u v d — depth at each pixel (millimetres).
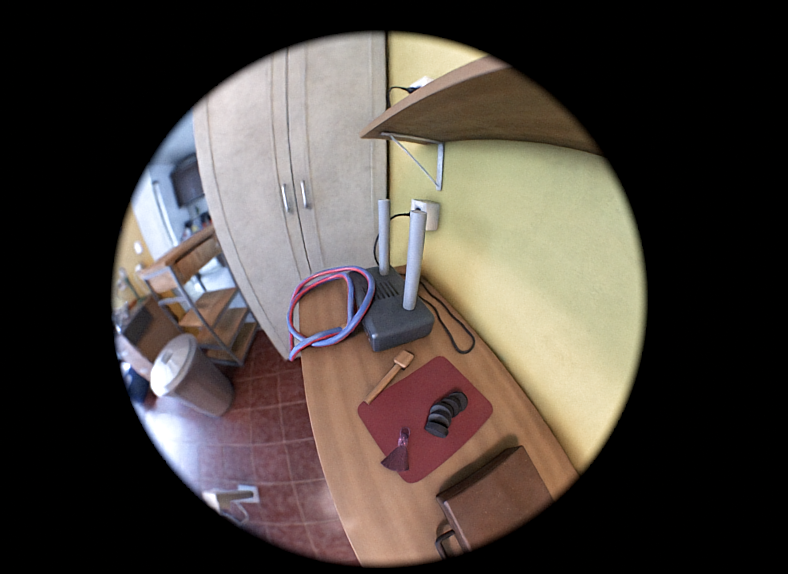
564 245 158
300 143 417
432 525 101
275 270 691
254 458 563
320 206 606
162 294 713
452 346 374
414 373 324
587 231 114
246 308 1218
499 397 263
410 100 124
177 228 1544
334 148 475
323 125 399
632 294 62
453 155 303
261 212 520
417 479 168
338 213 652
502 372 306
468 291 417
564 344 180
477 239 342
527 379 261
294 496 445
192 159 1261
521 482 101
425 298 508
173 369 434
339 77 273
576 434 119
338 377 322
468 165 280
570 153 86
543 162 134
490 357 340
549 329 211
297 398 931
